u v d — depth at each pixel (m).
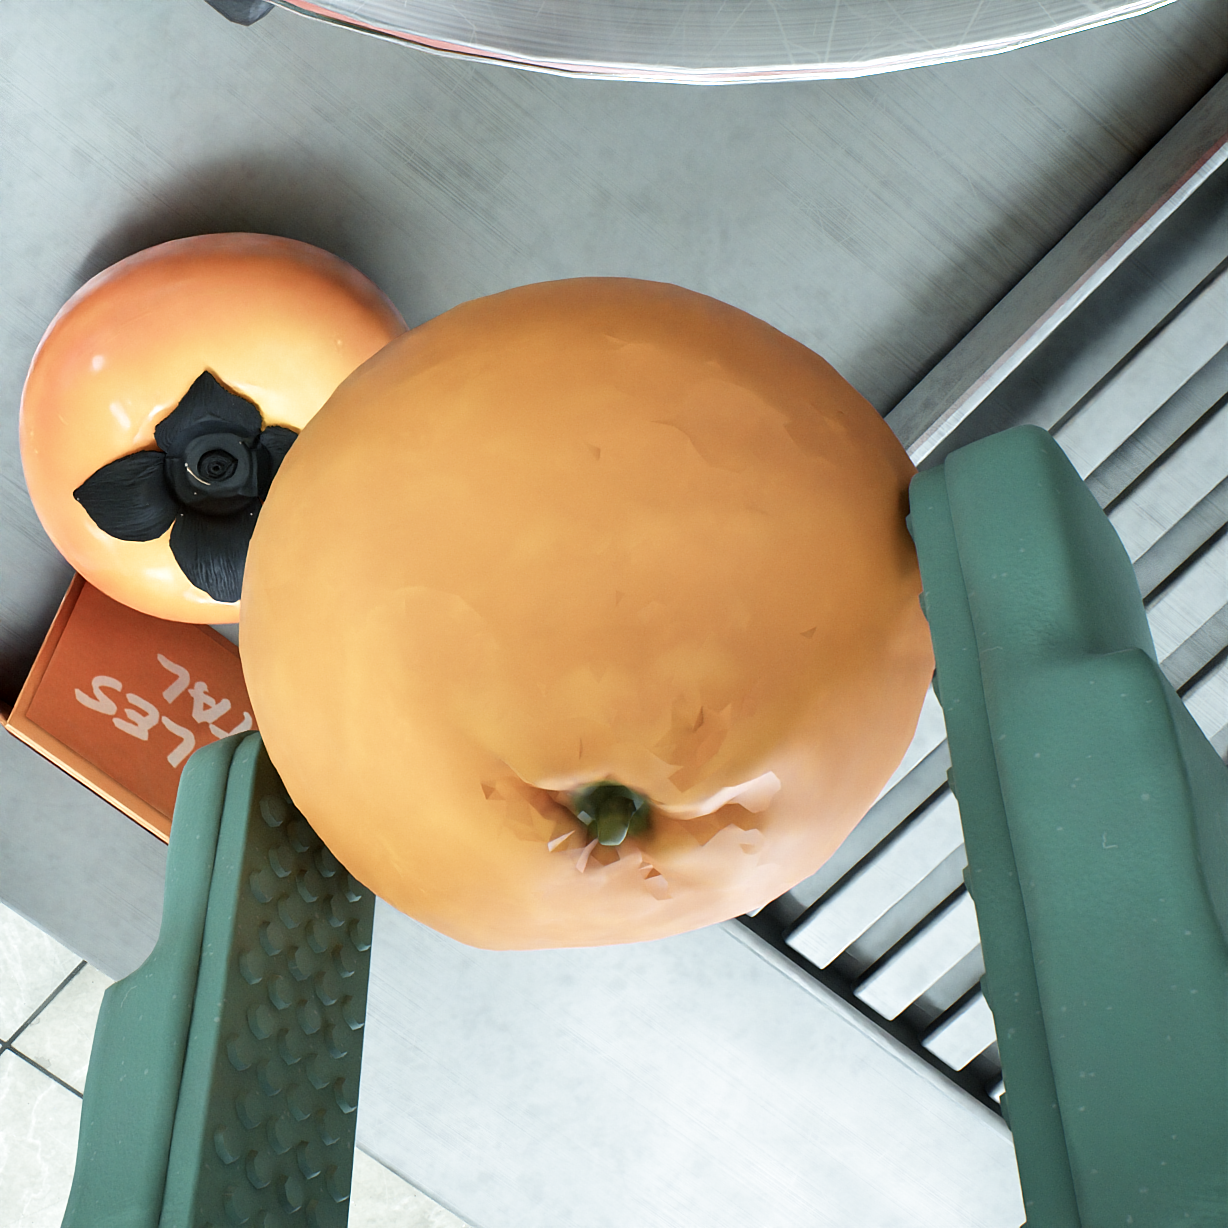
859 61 0.228
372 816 0.171
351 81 0.419
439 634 0.161
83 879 0.488
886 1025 0.472
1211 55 0.410
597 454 0.160
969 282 0.428
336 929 0.194
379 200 0.427
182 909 0.186
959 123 0.417
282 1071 0.178
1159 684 0.138
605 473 0.159
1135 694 0.137
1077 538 0.153
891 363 0.435
